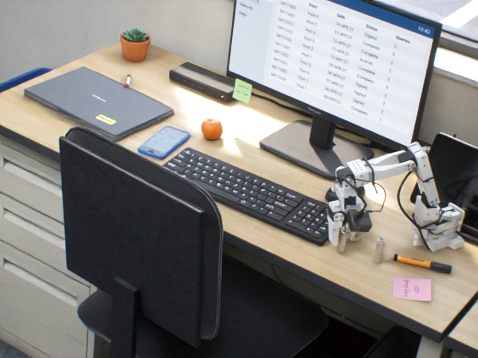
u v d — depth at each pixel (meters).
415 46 2.346
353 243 2.330
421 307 2.158
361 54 2.437
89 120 2.631
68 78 2.814
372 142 2.716
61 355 2.917
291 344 2.472
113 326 2.302
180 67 2.925
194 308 2.129
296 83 2.578
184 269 2.094
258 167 2.566
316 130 2.647
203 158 2.526
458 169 2.423
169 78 2.914
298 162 2.587
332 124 2.617
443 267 2.266
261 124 2.758
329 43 2.480
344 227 2.267
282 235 2.326
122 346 2.309
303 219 2.354
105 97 2.745
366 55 2.430
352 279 2.214
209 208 2.011
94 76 2.842
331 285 2.205
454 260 2.318
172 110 2.733
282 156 2.608
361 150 2.673
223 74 2.988
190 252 2.058
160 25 3.105
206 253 2.059
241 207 2.381
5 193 2.795
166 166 2.488
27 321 2.947
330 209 2.238
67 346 2.888
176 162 2.503
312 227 2.332
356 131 2.521
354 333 3.120
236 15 2.616
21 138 2.577
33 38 3.418
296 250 2.282
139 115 2.682
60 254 2.761
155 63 3.000
